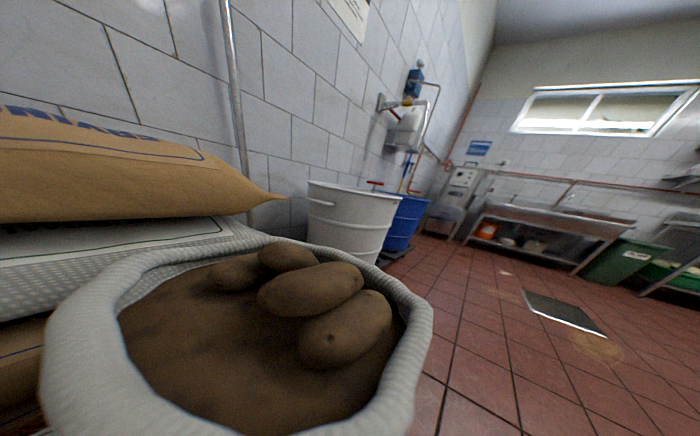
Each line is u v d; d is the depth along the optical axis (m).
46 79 0.326
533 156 2.037
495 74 1.952
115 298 0.150
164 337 0.149
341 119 0.858
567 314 1.084
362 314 0.159
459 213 2.055
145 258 0.189
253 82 0.547
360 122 0.960
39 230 0.199
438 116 1.667
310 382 0.136
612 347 0.859
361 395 0.134
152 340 0.145
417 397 0.495
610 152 1.763
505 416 0.488
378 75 0.901
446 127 1.956
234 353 0.146
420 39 1.006
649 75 1.519
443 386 0.536
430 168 2.205
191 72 0.448
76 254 0.203
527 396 0.553
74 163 0.167
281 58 0.571
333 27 0.642
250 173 0.664
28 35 0.299
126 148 0.196
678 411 0.596
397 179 1.643
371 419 0.093
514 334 0.822
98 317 0.121
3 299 0.175
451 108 1.810
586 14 1.448
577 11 1.439
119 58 0.368
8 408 0.222
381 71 0.903
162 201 0.220
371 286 0.279
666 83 1.516
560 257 1.901
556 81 1.768
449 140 2.247
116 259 0.222
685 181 1.549
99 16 0.334
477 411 0.488
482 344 0.727
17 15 0.287
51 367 0.090
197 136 0.510
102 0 0.330
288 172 0.779
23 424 0.194
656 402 0.614
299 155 0.780
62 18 0.312
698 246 1.711
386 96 1.016
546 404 0.540
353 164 1.079
